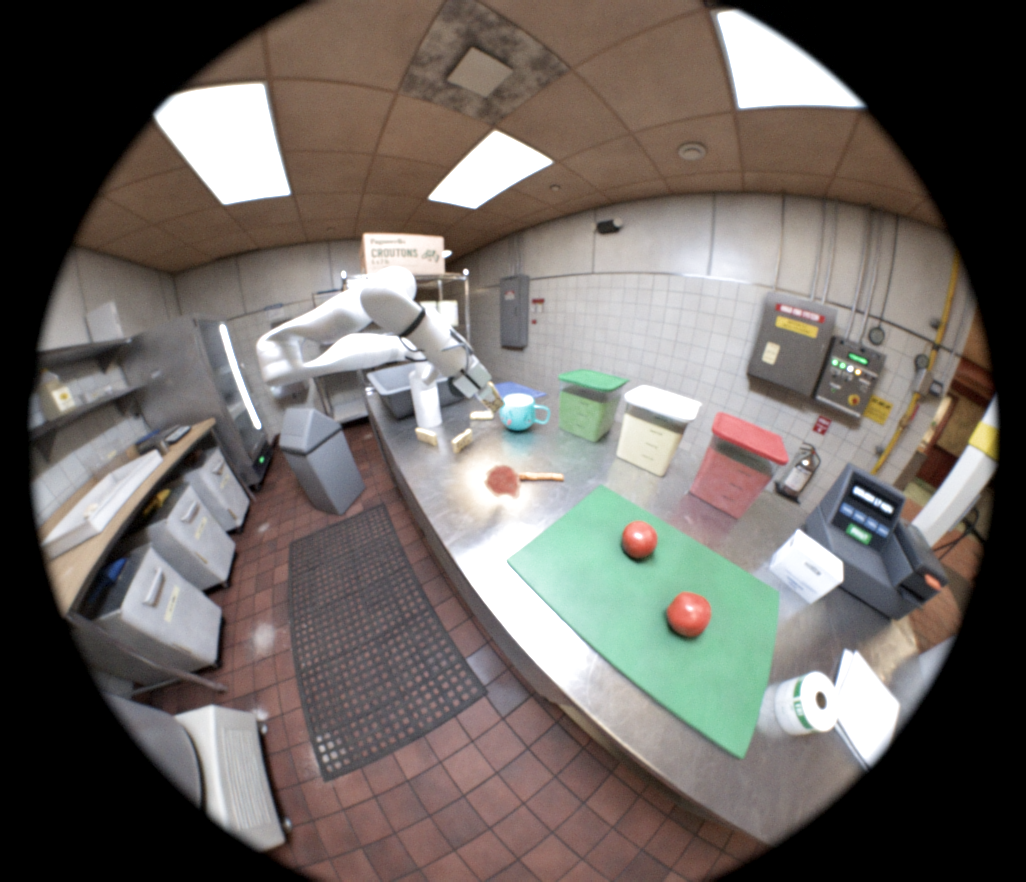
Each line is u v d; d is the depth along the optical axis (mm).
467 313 1410
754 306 1083
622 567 326
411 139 694
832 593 166
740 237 924
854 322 511
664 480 535
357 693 543
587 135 703
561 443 701
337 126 418
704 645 191
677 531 377
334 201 1118
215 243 774
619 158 862
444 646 807
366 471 1953
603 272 1975
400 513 1541
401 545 1300
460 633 874
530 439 722
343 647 706
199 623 363
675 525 405
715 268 1192
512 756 414
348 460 1528
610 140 709
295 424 1152
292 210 984
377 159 797
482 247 3187
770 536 329
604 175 1098
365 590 1002
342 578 1032
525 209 1856
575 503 480
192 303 996
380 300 248
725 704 116
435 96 411
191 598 389
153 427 627
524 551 365
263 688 393
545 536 392
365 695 546
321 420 1245
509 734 492
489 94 444
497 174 1200
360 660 676
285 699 401
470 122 629
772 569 260
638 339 2003
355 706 492
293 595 859
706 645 190
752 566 284
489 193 1505
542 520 441
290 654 586
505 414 726
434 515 446
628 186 1177
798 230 570
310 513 1431
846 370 618
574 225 1942
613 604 273
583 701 171
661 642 212
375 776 269
